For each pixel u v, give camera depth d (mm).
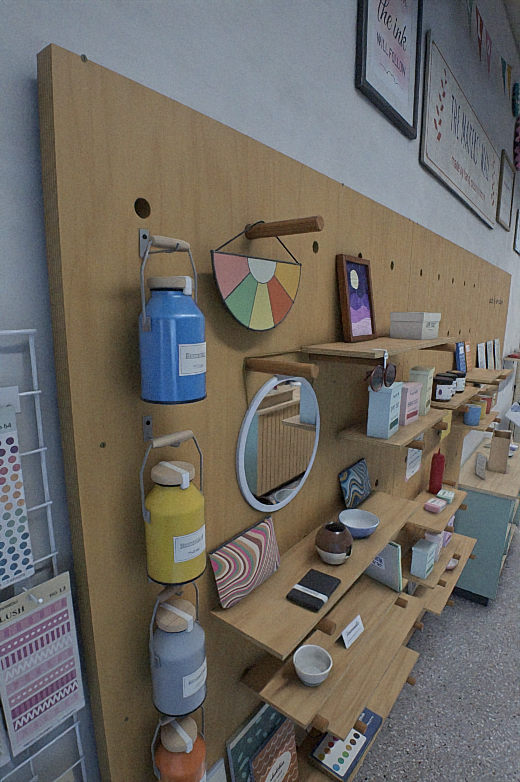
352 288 1046
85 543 569
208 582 790
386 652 1273
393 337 1213
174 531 578
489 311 2689
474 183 2128
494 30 2218
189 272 652
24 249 509
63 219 487
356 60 1067
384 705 1344
